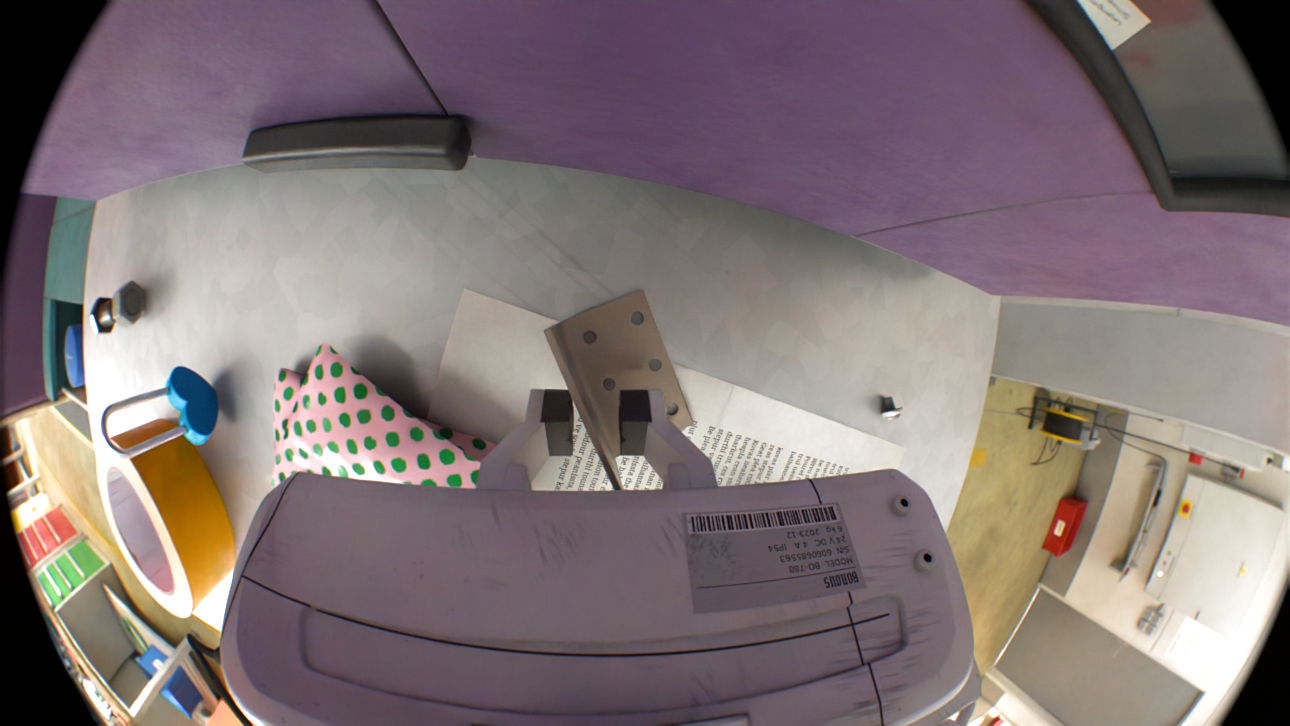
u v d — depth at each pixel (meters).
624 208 0.155
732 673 0.067
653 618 0.074
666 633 0.071
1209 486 0.620
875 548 0.089
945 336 0.198
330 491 0.081
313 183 0.123
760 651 0.071
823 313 0.179
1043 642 1.700
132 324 0.088
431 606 0.067
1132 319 0.571
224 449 0.127
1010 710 1.600
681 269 0.163
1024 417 1.485
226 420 0.126
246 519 0.133
